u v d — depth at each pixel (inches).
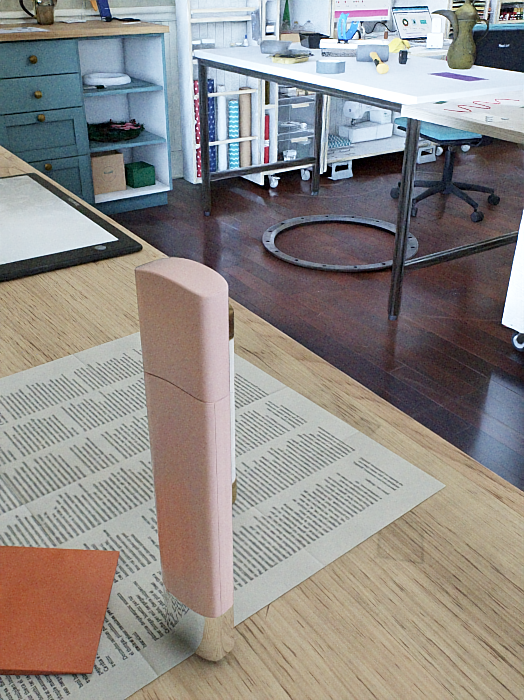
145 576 14.56
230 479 10.93
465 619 13.70
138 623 13.53
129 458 17.99
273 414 19.77
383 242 132.32
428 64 115.04
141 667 12.69
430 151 186.96
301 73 105.56
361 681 12.50
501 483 17.27
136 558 15.00
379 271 120.06
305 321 103.33
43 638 12.99
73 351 22.86
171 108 162.37
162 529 11.98
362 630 13.46
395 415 19.81
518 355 94.99
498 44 126.61
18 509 16.29
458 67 109.74
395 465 17.83
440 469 17.73
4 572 14.28
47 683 12.38
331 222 141.42
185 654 12.93
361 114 183.52
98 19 144.52
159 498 11.66
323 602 14.04
